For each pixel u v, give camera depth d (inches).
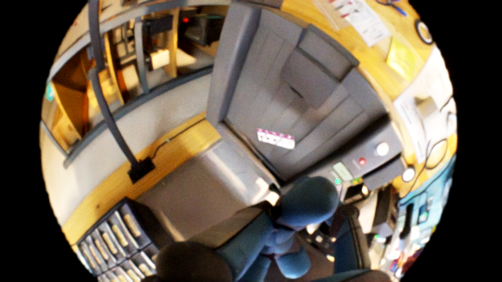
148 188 16.10
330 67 6.45
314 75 7.02
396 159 4.56
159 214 15.08
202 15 26.77
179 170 19.55
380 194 11.30
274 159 13.61
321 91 7.24
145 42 33.40
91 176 12.78
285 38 6.93
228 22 7.33
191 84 30.37
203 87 30.60
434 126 2.92
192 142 21.83
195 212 16.85
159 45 26.28
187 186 18.60
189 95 28.29
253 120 12.79
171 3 12.92
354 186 14.11
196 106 27.05
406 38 3.27
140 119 22.19
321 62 6.66
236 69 10.10
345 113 6.95
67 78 6.87
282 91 9.26
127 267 5.77
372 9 4.36
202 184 19.37
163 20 16.12
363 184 12.47
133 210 9.33
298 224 2.11
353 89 5.86
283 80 8.70
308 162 10.84
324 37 5.83
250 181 21.40
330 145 8.70
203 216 16.84
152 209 15.10
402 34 3.43
